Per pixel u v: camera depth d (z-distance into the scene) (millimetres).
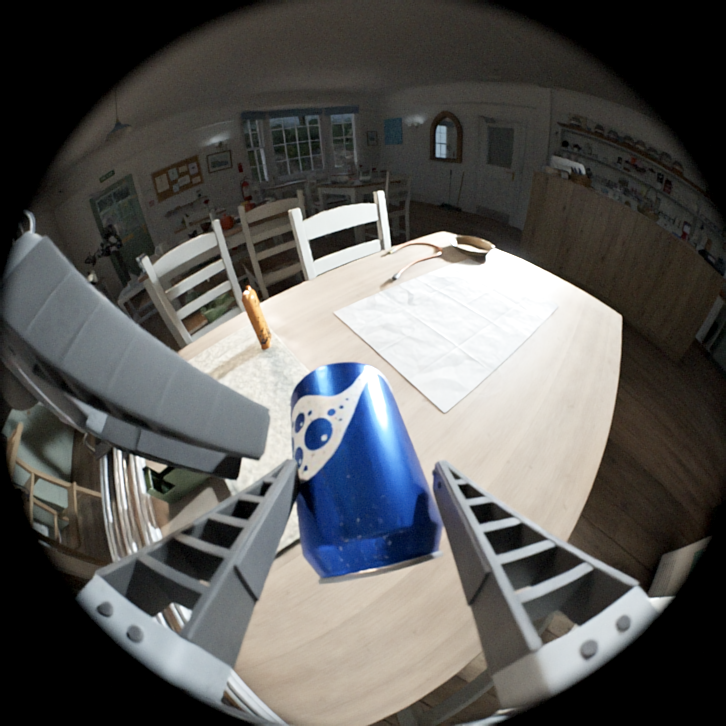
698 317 814
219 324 1087
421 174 4319
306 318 471
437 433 293
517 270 605
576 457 242
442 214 3872
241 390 348
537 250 2151
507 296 503
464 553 53
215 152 2594
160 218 2638
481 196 3702
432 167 4020
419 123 3383
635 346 1393
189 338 971
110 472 222
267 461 270
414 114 3345
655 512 526
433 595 163
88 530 518
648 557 379
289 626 137
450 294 508
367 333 428
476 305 478
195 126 2004
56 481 376
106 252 1182
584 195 1378
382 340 414
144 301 2465
